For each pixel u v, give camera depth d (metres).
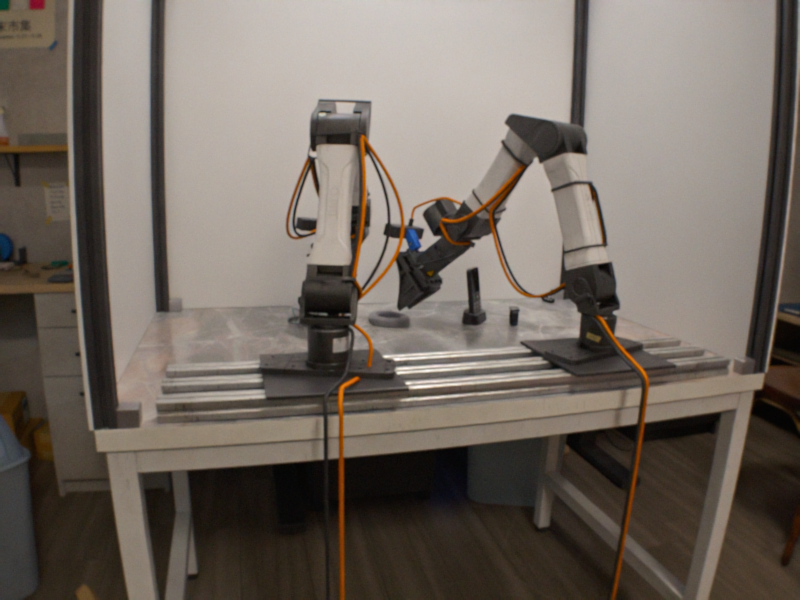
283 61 1.371
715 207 1.140
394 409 0.839
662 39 1.256
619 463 2.178
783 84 0.922
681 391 0.973
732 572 1.556
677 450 2.376
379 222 1.513
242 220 1.418
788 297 3.105
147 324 1.229
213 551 1.646
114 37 0.864
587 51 1.548
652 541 1.735
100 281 0.689
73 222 0.668
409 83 1.464
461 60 1.488
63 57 2.062
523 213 1.618
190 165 1.360
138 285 1.126
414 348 1.147
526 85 1.549
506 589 1.526
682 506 1.934
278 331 1.241
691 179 1.203
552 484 1.709
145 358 1.024
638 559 1.312
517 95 1.548
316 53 1.388
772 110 0.951
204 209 1.388
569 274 1.005
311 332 0.857
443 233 1.207
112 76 0.863
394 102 1.463
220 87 1.343
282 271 1.469
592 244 0.984
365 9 1.398
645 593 1.491
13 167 2.091
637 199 1.383
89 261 0.688
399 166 1.498
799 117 2.960
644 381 0.874
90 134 0.654
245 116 1.372
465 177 1.552
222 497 1.948
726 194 1.109
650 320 1.351
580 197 0.989
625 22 1.379
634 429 2.461
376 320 1.309
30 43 2.017
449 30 1.464
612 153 1.470
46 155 2.116
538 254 1.655
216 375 0.903
